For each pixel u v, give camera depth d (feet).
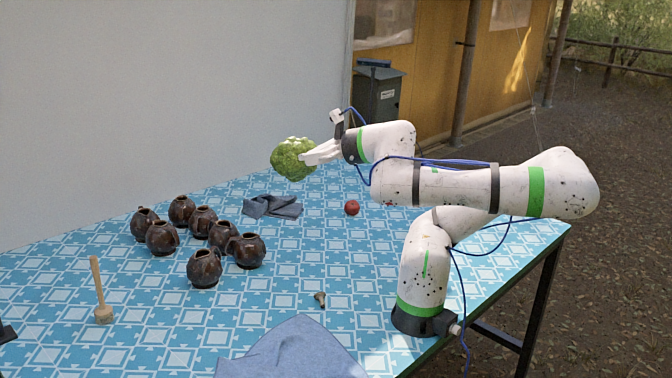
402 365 4.215
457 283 5.334
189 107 6.623
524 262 5.765
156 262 5.459
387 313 4.834
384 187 4.115
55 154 5.572
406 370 4.218
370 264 5.602
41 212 5.662
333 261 5.627
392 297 5.067
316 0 7.613
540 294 7.059
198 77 6.576
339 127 4.592
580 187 3.744
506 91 21.204
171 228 5.479
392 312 4.757
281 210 6.597
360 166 8.239
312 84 8.124
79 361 4.093
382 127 4.352
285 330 4.543
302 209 6.683
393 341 4.479
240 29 6.805
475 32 16.287
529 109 23.069
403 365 4.215
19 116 5.184
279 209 6.633
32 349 4.188
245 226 6.267
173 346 4.304
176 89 6.402
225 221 5.670
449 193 4.023
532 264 5.906
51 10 5.083
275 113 7.750
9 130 5.157
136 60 5.901
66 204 5.843
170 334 4.438
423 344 4.458
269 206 6.629
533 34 21.438
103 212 6.213
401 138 4.255
